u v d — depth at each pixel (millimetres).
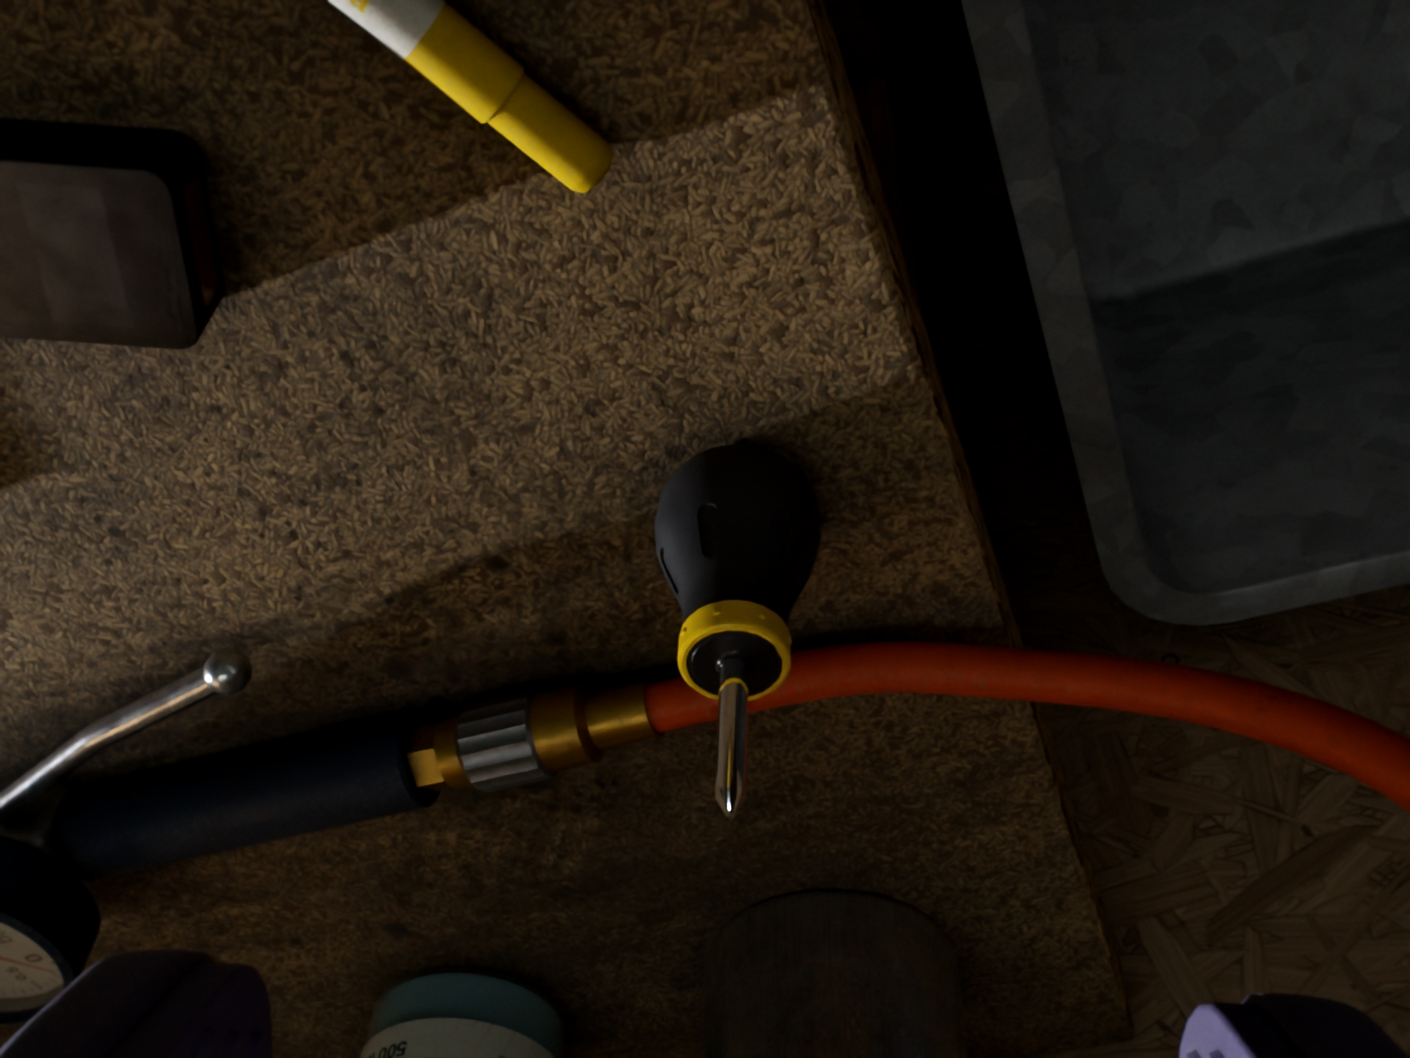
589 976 465
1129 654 610
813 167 279
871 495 331
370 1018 486
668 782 400
